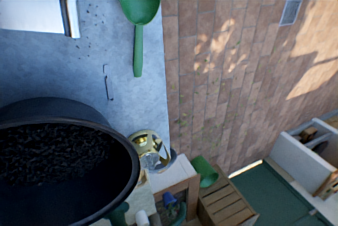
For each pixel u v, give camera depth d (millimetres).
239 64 1684
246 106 2121
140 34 312
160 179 1840
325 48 2154
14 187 376
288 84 2248
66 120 237
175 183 1803
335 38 2127
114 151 433
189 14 1216
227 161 2723
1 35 252
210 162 2509
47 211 387
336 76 2704
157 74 394
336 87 2927
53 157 381
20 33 260
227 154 2595
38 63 289
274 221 2498
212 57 1502
